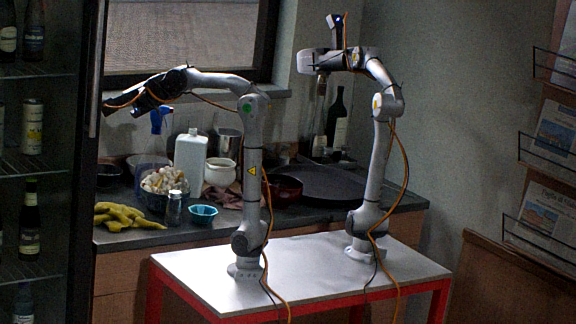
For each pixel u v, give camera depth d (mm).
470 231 3197
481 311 3201
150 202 2940
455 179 3256
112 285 2798
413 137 3411
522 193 3004
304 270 2749
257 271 2645
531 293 3002
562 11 2758
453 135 3241
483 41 3069
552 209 2867
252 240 2608
